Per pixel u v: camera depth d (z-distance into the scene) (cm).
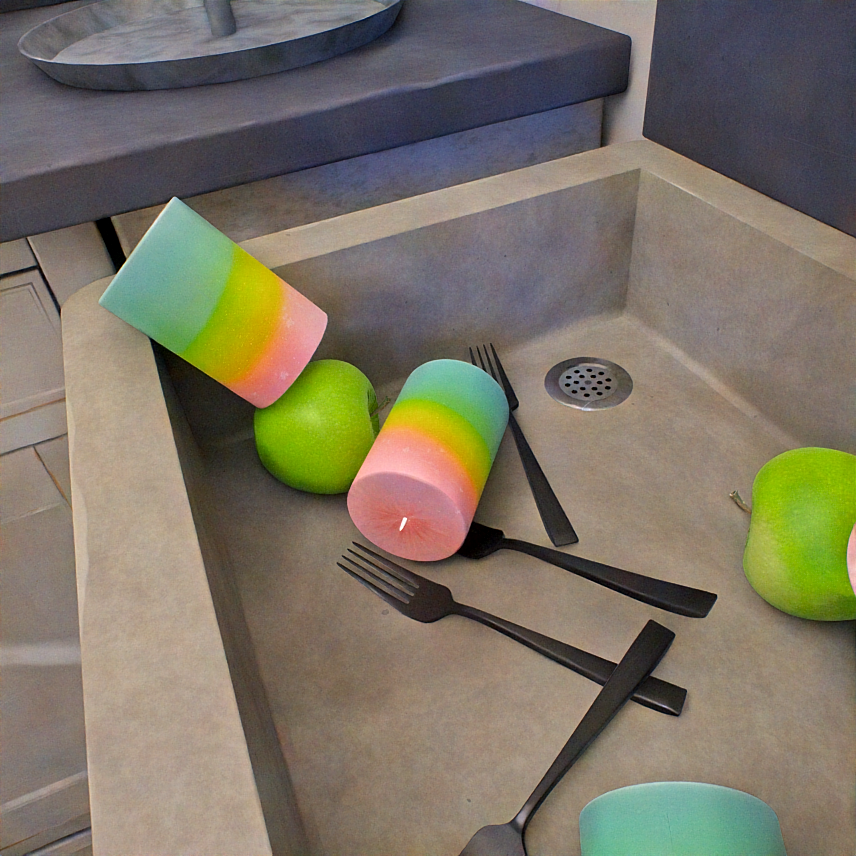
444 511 36.5
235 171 47.4
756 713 32.2
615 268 54.3
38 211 44.3
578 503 42.5
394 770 31.8
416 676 35.1
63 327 40.5
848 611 31.7
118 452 31.8
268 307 37.4
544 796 29.4
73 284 50.5
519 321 53.7
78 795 85.0
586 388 50.3
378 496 37.4
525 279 51.6
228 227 52.4
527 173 50.5
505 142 56.9
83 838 89.2
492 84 50.6
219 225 52.1
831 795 29.4
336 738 33.1
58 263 49.3
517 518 42.0
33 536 62.2
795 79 39.9
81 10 69.3
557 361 53.0
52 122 49.6
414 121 50.0
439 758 32.0
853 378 38.8
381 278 47.0
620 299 56.4
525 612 37.2
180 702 22.5
